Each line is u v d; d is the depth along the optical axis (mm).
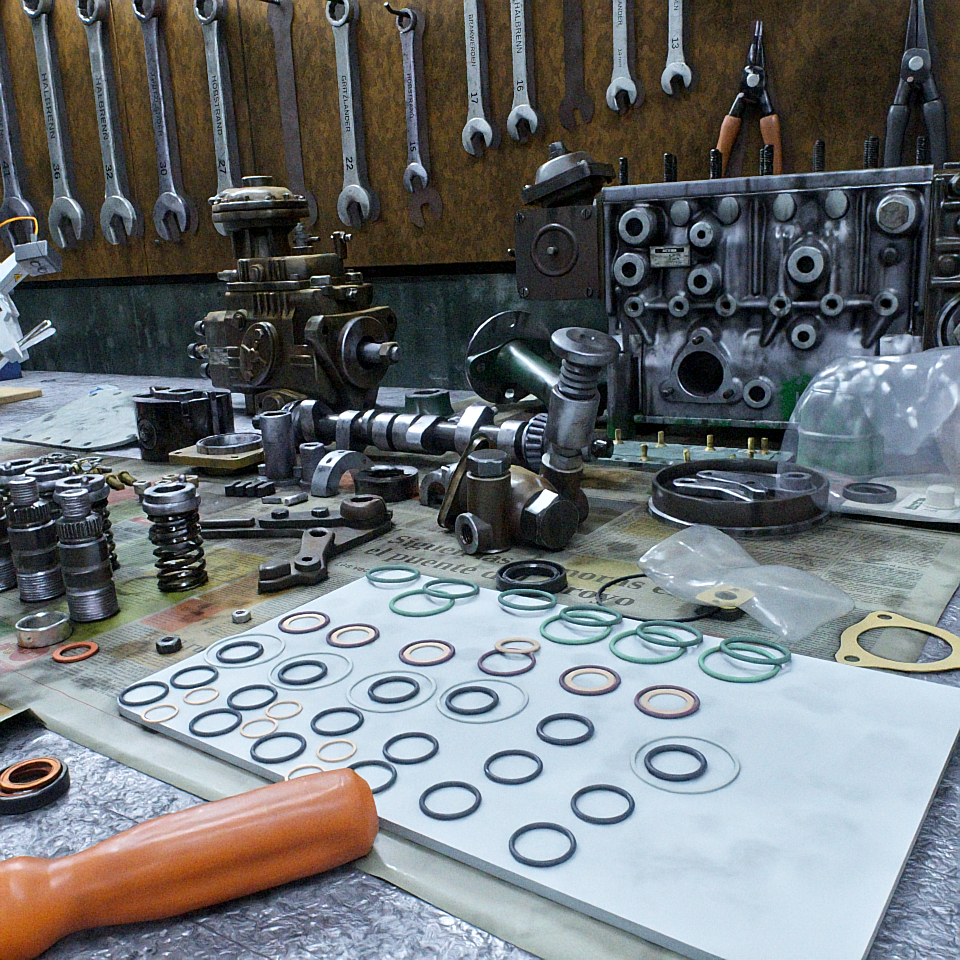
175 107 1240
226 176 1198
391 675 388
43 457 857
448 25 999
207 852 255
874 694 350
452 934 249
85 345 1496
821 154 716
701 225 743
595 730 337
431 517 619
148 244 1334
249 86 1164
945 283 671
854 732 325
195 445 797
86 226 1378
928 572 476
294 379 969
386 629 435
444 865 275
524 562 506
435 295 1115
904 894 253
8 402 1233
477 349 973
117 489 739
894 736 321
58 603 501
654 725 338
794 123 841
